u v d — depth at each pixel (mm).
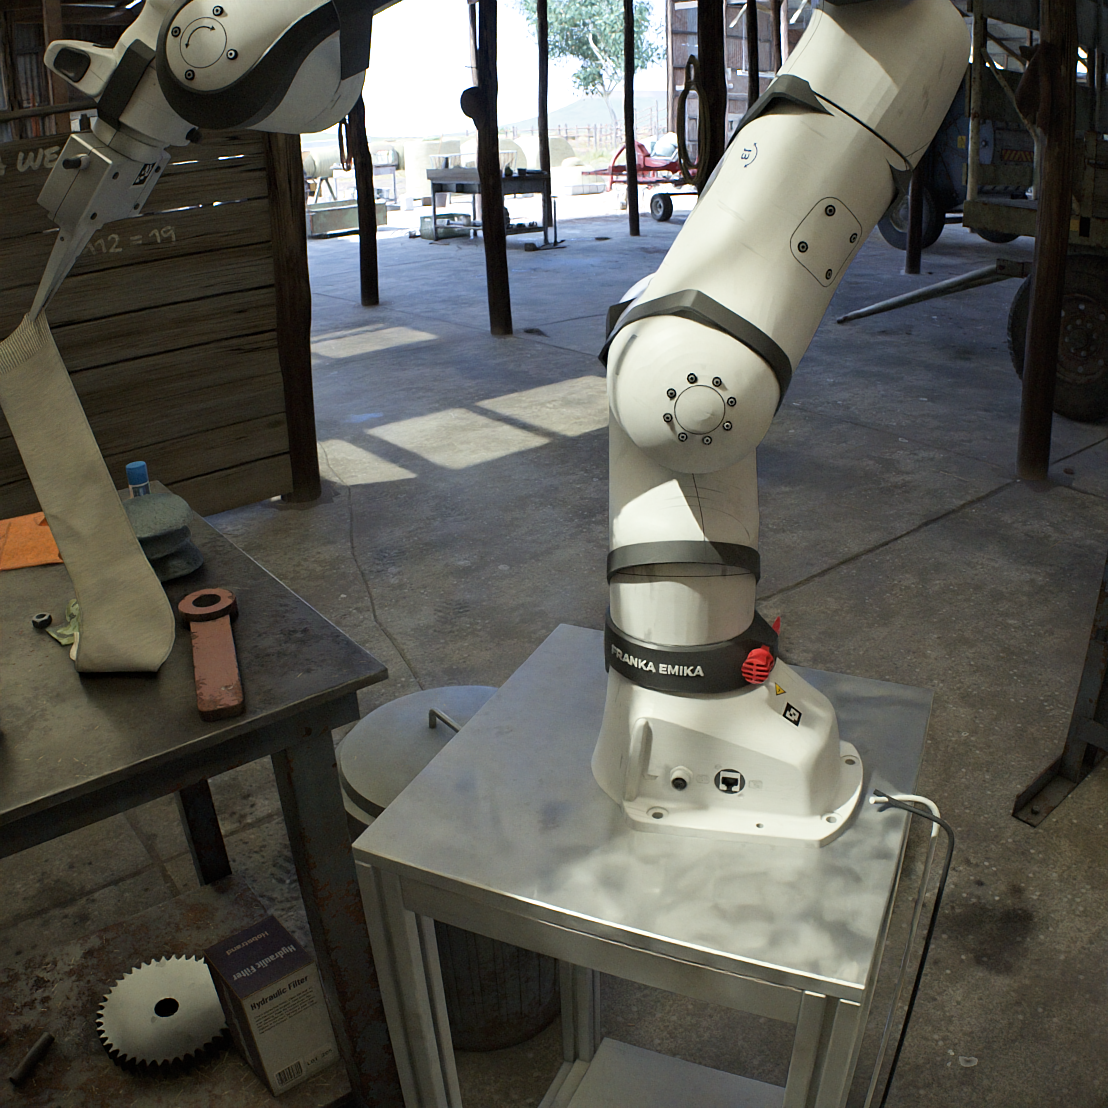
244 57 536
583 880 701
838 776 779
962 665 2507
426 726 1460
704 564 692
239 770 2183
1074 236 4111
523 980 1432
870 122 562
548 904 680
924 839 1902
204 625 941
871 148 570
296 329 3451
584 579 3046
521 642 2700
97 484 806
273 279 3377
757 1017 1526
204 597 985
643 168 13404
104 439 3172
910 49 544
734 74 23784
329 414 4841
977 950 1617
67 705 832
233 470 3517
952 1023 1476
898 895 1763
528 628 2772
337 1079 1186
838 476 3830
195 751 787
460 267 9601
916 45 543
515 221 14089
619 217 14204
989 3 4194
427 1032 816
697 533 690
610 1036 1506
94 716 816
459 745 860
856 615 2782
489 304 6365
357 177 7351
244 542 3393
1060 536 3256
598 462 4035
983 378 5274
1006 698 2353
